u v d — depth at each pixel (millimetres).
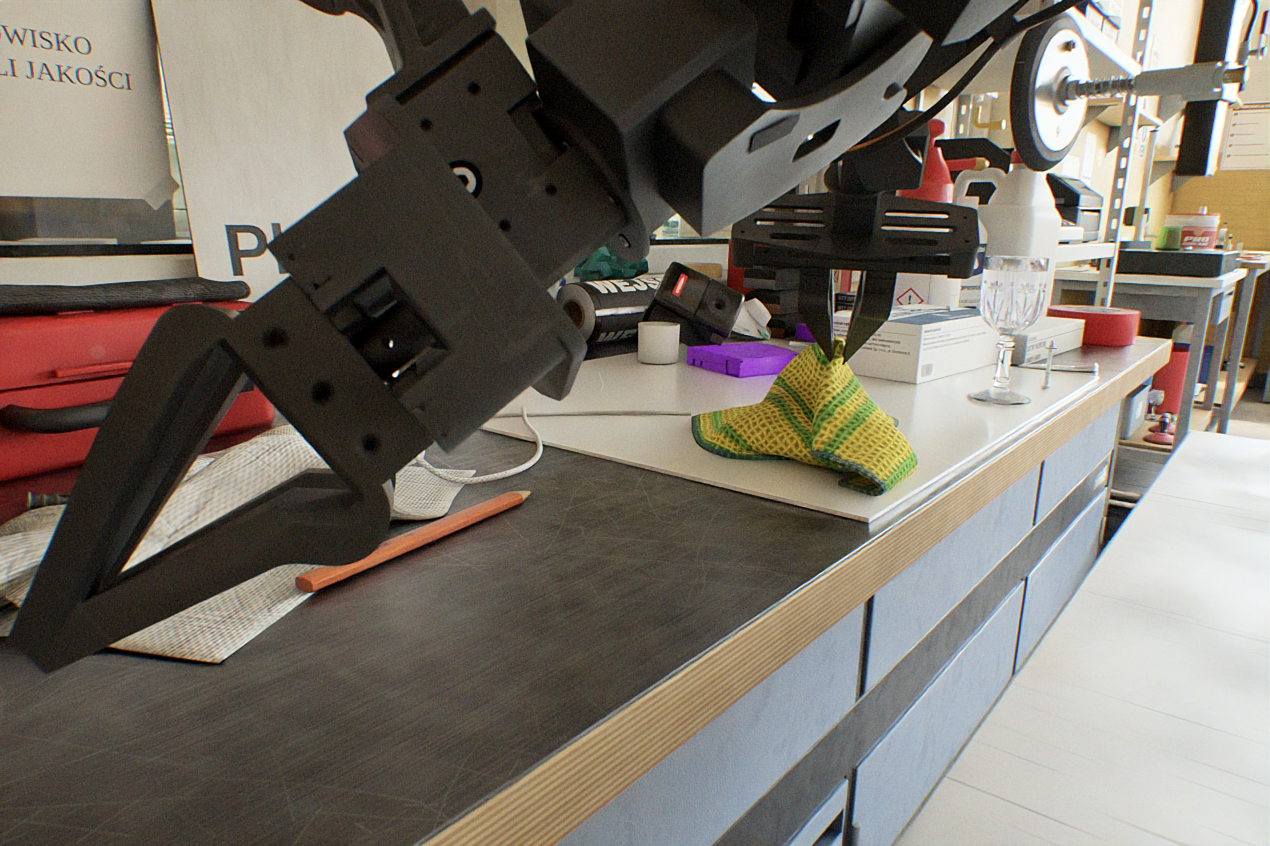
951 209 542
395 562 438
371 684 324
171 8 949
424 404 113
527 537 476
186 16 962
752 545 471
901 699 694
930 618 713
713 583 421
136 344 606
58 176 905
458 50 168
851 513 515
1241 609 325
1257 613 322
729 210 181
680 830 435
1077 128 1333
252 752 282
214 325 147
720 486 571
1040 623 1091
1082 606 324
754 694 476
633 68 157
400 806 258
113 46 925
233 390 188
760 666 396
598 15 160
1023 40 1215
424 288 112
